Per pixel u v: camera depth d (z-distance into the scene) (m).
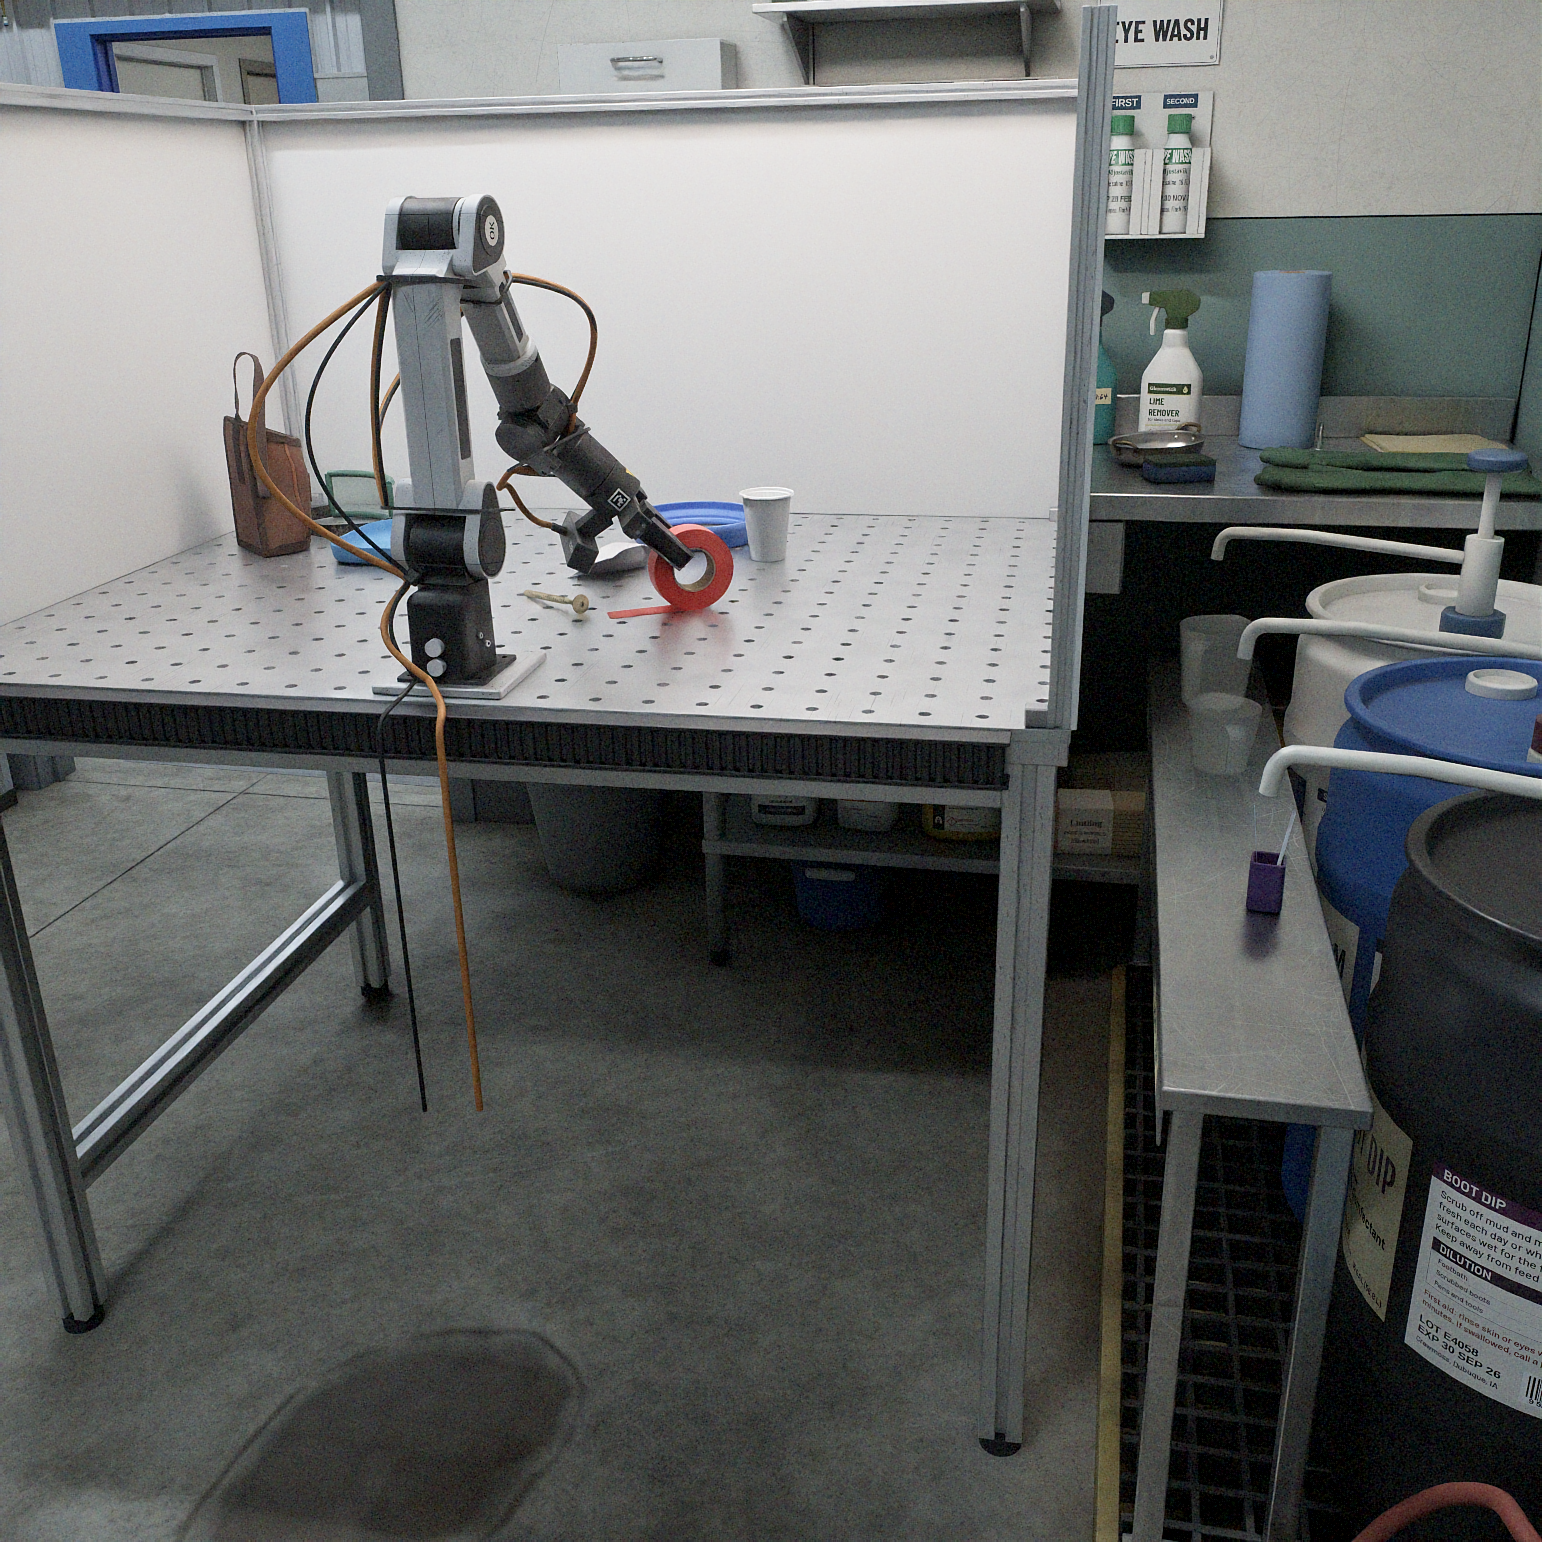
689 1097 2.284
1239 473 2.323
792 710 1.371
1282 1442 1.251
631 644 1.579
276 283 2.195
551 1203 2.051
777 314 2.097
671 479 2.211
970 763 1.304
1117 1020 2.249
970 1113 2.231
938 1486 1.593
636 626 1.644
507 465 2.250
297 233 2.183
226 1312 1.862
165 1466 1.638
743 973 2.641
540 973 2.654
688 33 2.632
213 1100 2.300
